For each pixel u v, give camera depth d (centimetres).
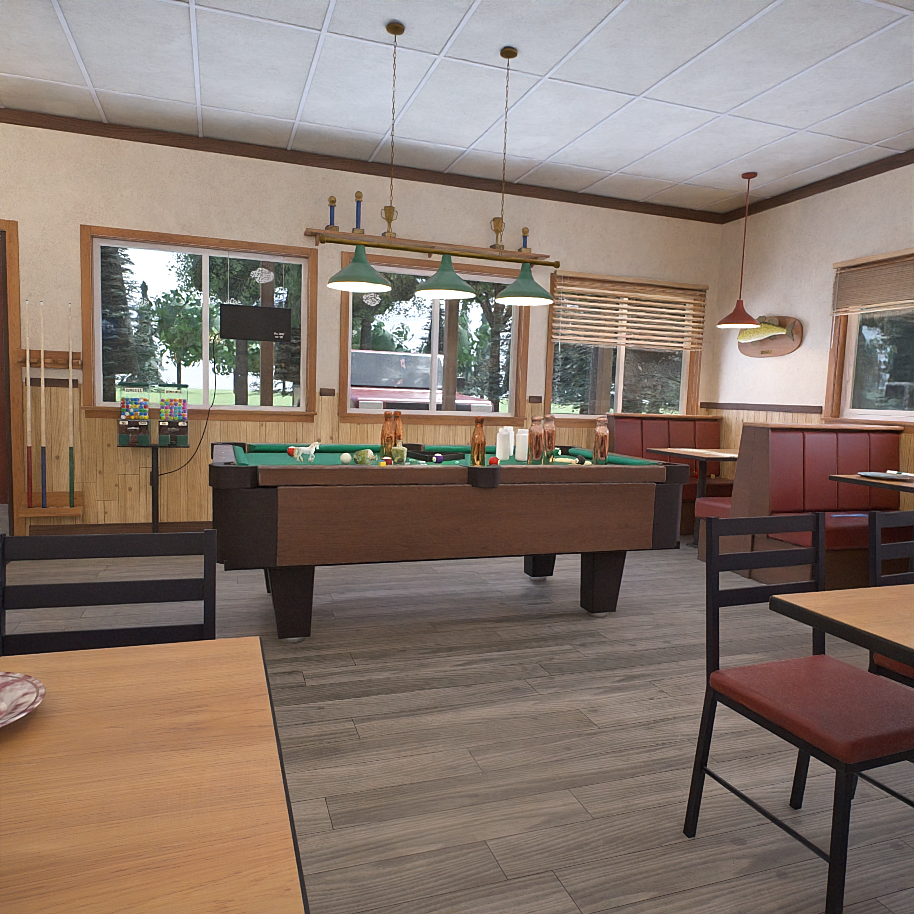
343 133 474.4
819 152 478.3
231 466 269.9
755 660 306.7
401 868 164.5
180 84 406.1
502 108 423.9
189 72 390.2
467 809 188.8
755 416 602.9
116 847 57.0
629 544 330.8
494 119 441.2
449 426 575.1
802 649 322.8
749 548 448.5
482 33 337.0
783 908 155.8
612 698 262.4
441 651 304.2
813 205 544.4
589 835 179.4
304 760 210.8
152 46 361.6
